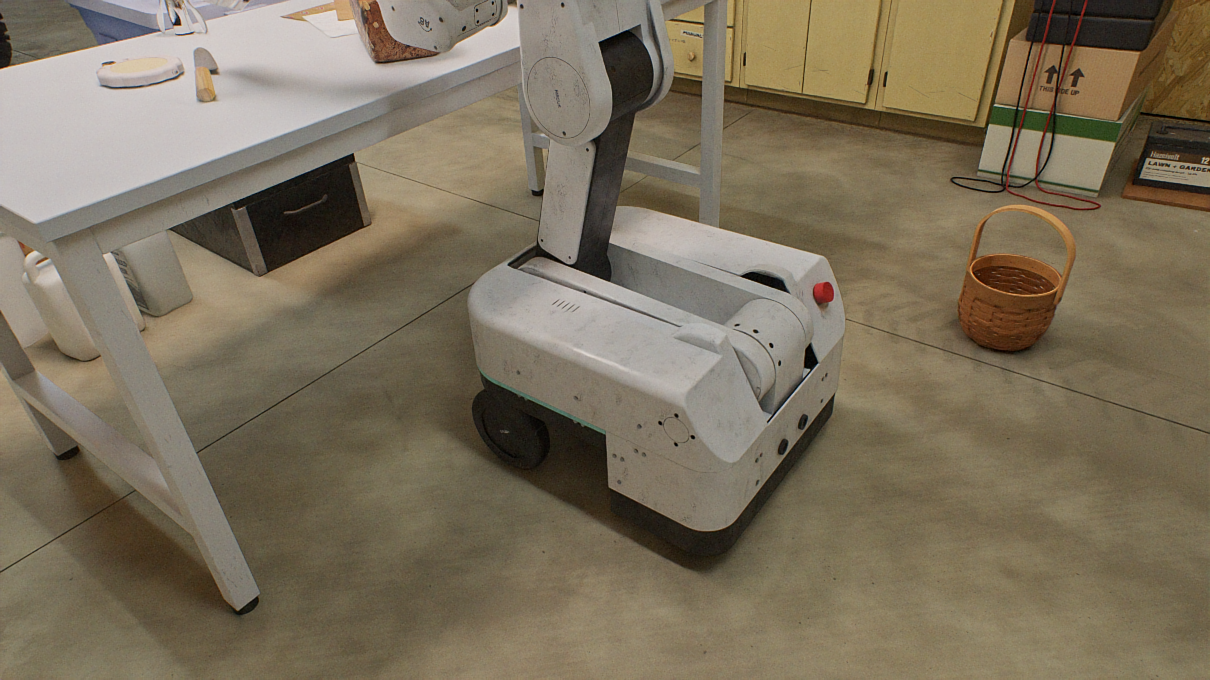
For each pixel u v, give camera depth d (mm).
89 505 1617
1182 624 1275
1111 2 2214
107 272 1021
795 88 3059
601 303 1419
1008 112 2484
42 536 1557
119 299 1043
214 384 1924
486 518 1525
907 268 2184
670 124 3172
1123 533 1422
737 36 3126
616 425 1321
